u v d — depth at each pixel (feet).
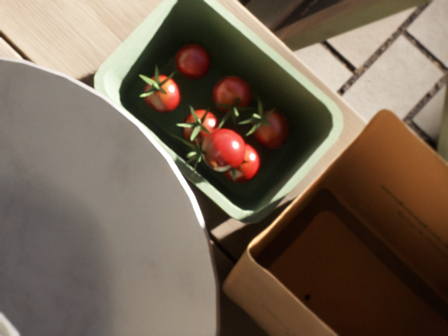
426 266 2.545
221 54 2.704
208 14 2.611
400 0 3.470
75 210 2.218
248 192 2.661
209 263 2.028
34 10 2.761
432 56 5.820
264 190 2.646
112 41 2.744
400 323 2.601
